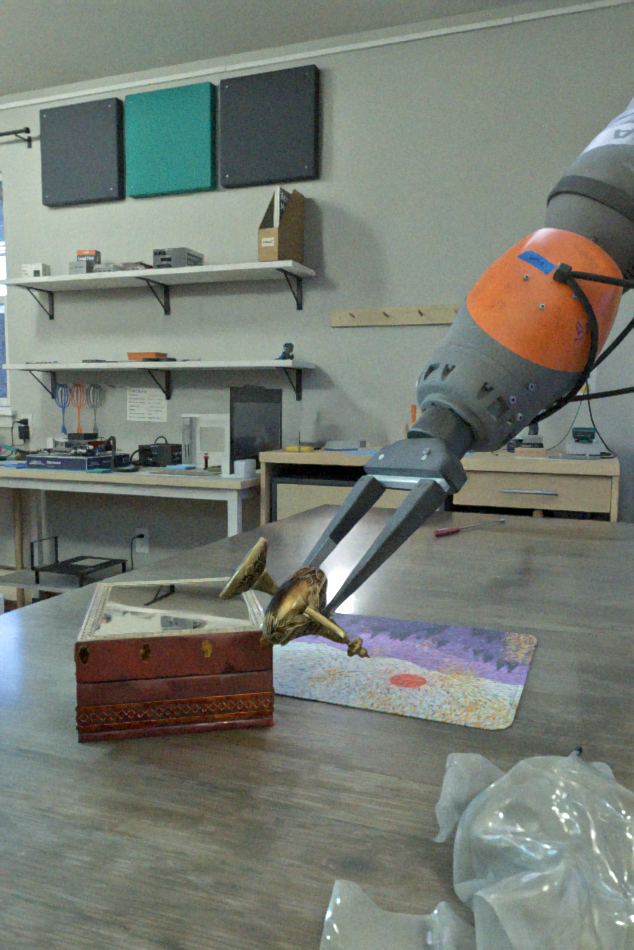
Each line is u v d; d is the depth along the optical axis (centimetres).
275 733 65.0
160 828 50.3
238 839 49.1
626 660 84.4
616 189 66.6
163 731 64.2
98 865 46.2
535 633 94.1
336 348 296.2
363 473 270.7
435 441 59.0
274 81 289.5
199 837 49.3
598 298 61.2
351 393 295.8
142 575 124.0
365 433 295.3
